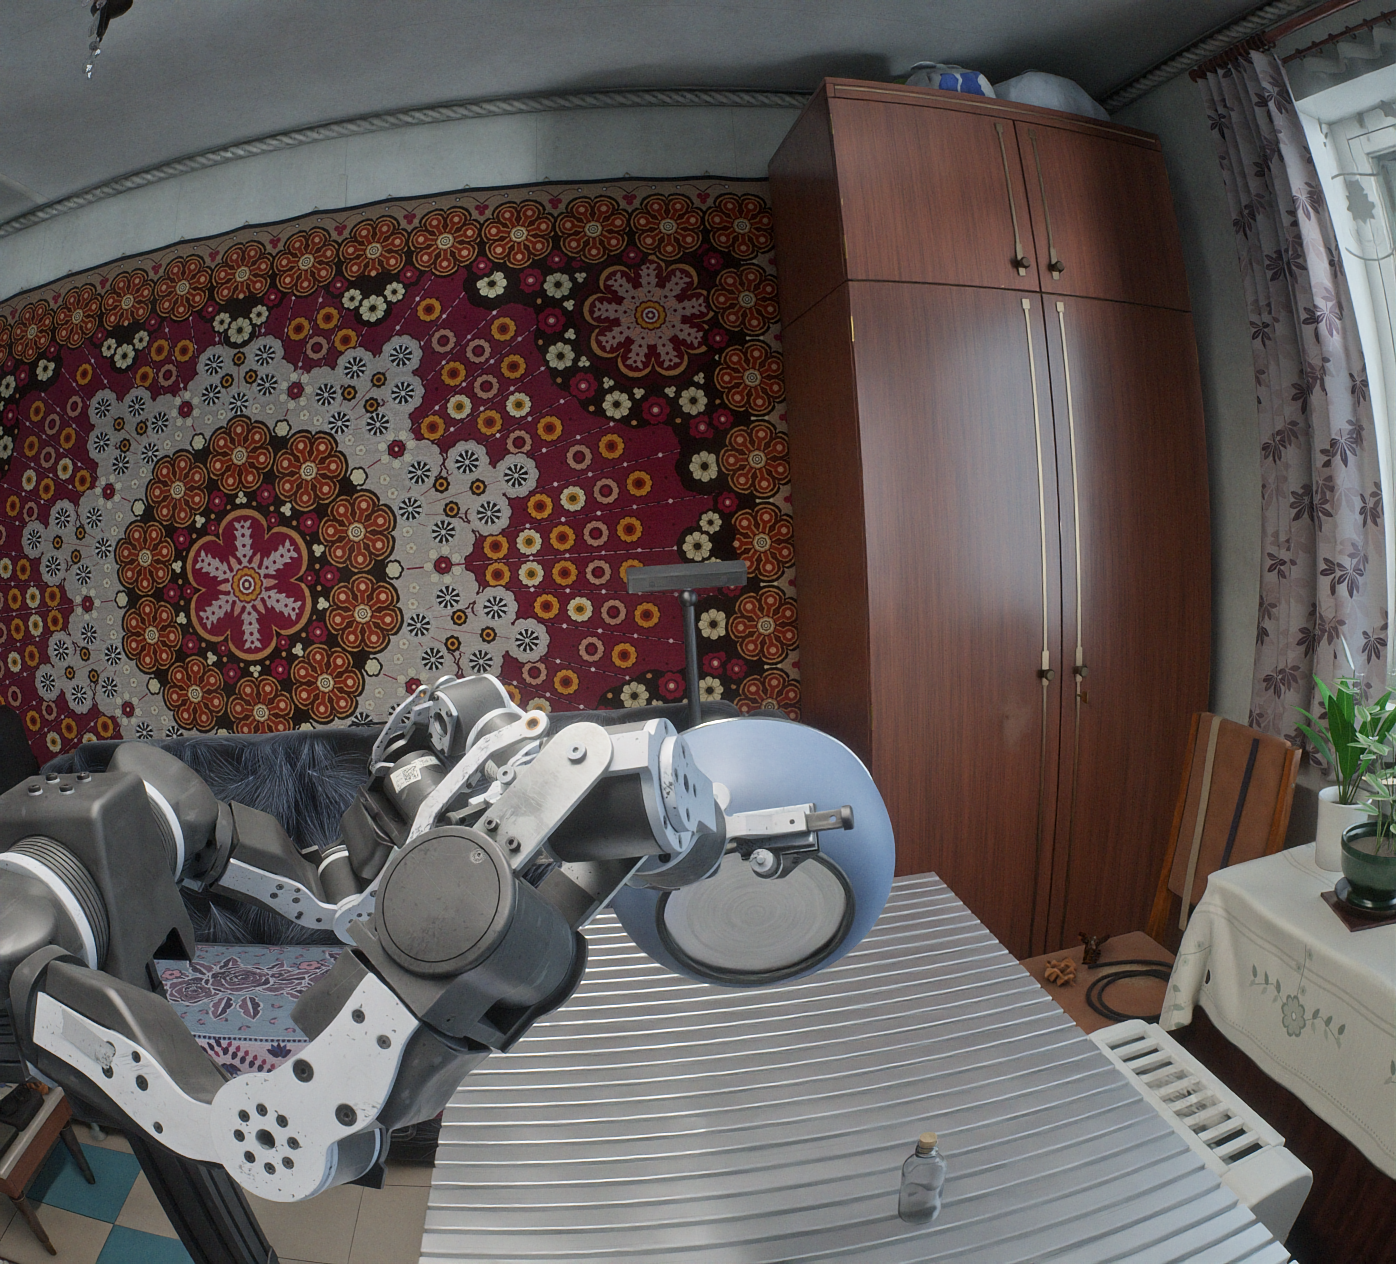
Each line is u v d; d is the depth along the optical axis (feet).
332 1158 1.019
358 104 6.669
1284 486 5.318
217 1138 1.002
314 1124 1.021
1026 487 6.145
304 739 7.174
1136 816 6.644
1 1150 3.702
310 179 7.032
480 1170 2.640
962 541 6.134
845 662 6.736
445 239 7.279
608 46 6.298
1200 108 5.603
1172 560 6.386
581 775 1.213
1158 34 5.280
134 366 7.007
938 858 6.438
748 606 8.081
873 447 5.967
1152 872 6.751
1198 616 6.485
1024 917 6.621
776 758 2.006
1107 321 6.062
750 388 7.826
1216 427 6.561
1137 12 4.990
